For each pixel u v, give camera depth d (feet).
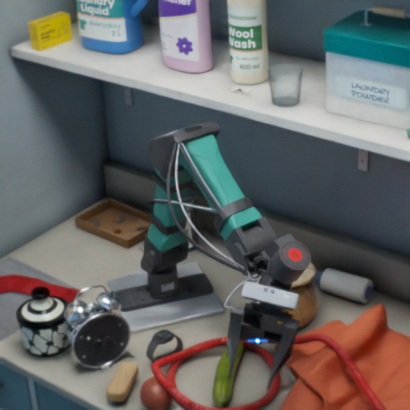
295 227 7.298
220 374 6.139
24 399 6.782
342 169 6.957
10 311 7.021
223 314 6.894
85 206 8.313
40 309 6.443
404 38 5.592
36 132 7.659
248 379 6.268
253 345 6.500
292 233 7.332
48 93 7.657
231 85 6.395
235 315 5.548
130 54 6.969
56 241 7.846
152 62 6.814
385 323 6.485
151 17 7.492
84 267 7.496
